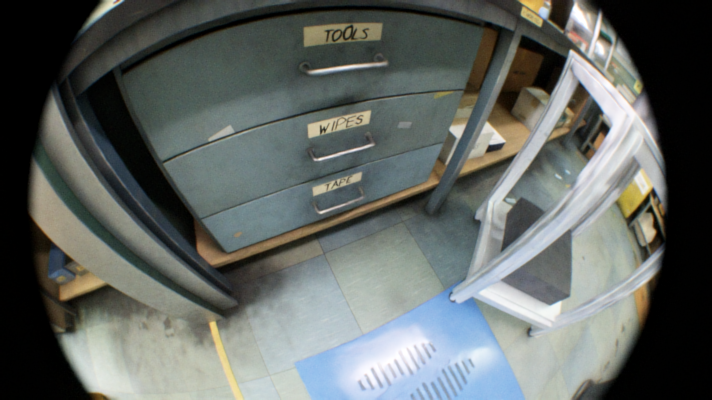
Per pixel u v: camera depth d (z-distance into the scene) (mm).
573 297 684
